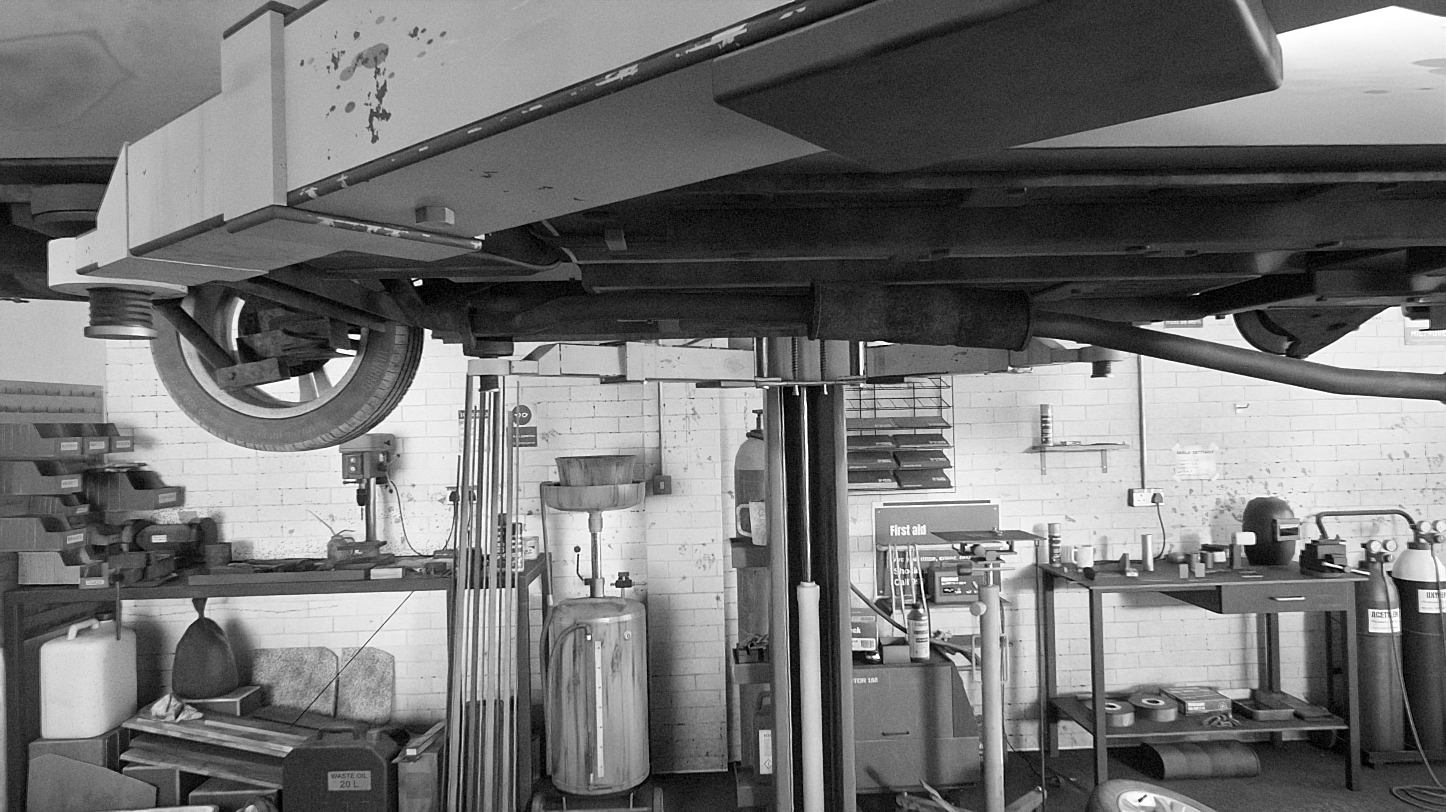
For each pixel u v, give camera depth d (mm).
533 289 2163
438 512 4191
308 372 2173
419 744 3435
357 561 3825
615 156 393
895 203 1032
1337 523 4352
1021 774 3998
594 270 1605
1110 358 2184
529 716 3557
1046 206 1053
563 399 4219
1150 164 796
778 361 2875
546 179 427
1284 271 1653
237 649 4148
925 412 4283
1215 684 4319
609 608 3566
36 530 3467
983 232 1049
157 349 2085
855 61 255
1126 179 808
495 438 3664
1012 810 3290
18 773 3480
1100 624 3704
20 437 3442
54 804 3492
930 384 4286
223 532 4152
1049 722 4197
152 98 694
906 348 2610
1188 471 4326
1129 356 4324
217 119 538
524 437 4207
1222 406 4338
